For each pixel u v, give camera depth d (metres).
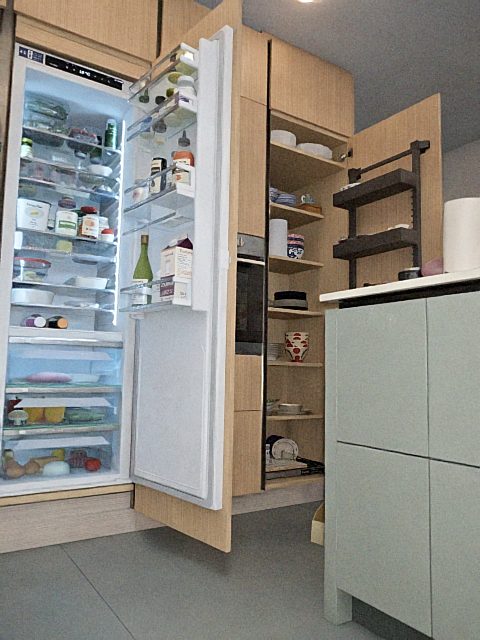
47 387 1.970
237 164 1.736
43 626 1.319
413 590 1.156
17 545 1.851
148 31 2.243
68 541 1.950
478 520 1.037
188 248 1.726
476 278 1.078
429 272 1.220
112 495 2.057
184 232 1.847
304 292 2.996
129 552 1.860
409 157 2.545
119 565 1.736
